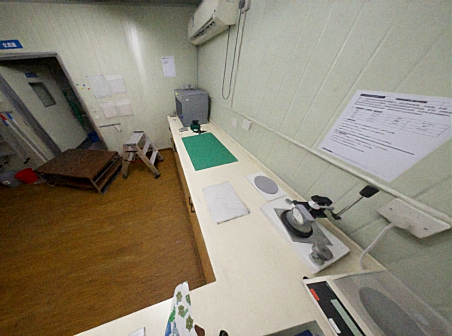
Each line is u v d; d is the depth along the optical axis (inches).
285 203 27.17
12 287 42.78
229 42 43.81
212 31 45.76
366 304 14.76
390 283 17.35
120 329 16.29
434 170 13.44
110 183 78.85
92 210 65.05
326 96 21.03
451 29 11.62
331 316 15.04
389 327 13.42
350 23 17.27
